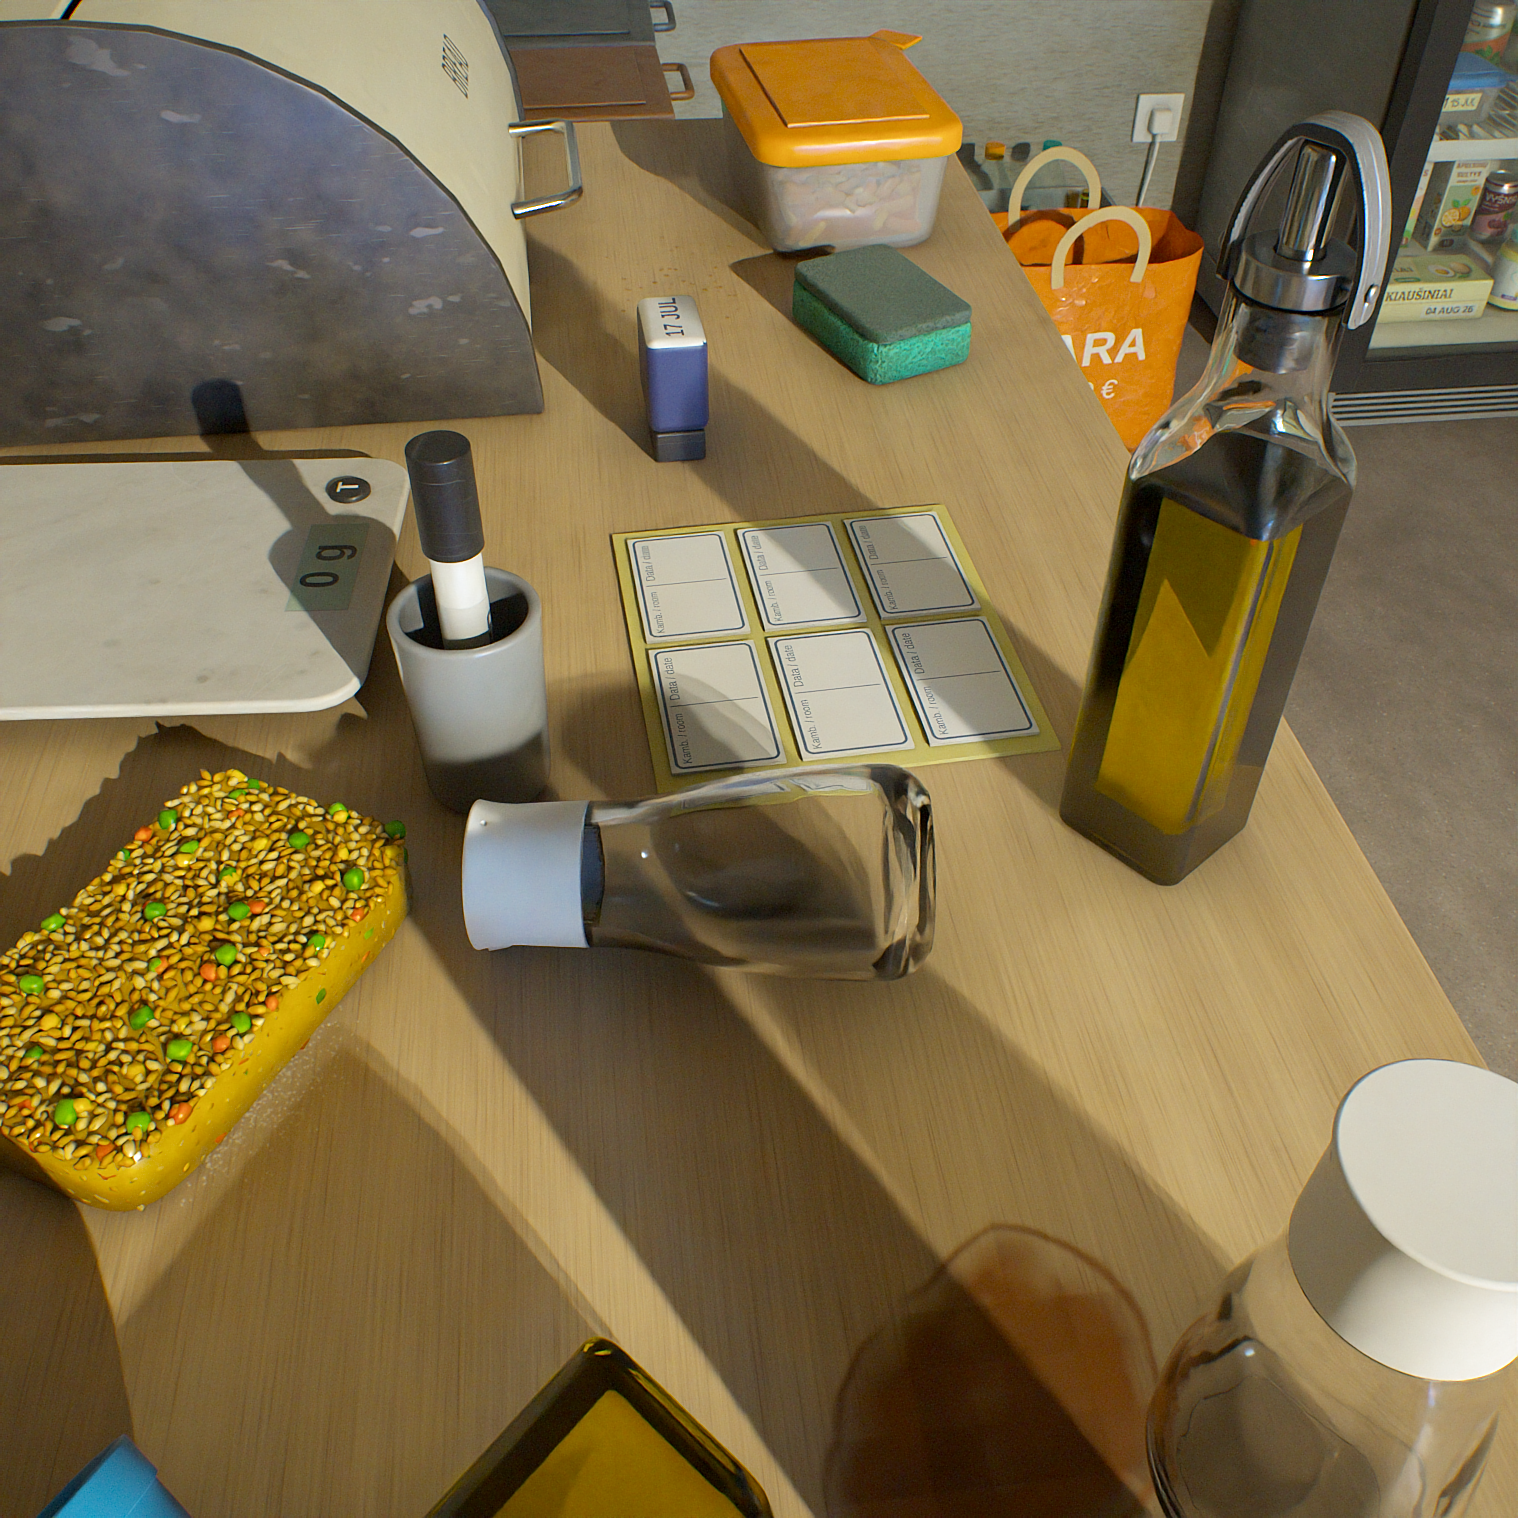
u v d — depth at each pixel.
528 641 0.476
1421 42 2.004
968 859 0.505
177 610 0.575
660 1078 0.438
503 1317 0.383
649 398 0.668
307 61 0.638
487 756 0.495
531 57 2.095
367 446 0.701
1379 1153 0.261
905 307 0.748
